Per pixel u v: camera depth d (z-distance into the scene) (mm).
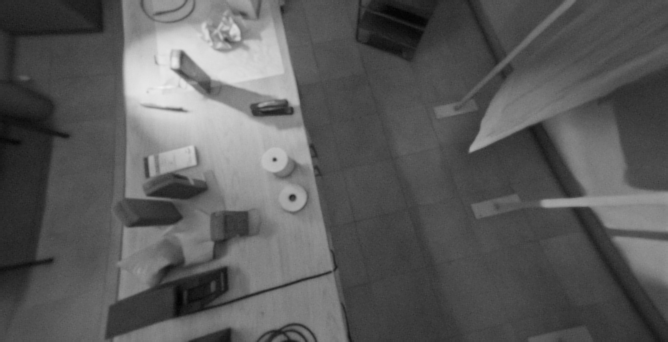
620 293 1428
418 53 1895
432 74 1840
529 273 1441
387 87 1799
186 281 470
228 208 617
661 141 1152
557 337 1350
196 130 679
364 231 1488
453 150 1660
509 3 1704
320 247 594
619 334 1372
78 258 1422
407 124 1712
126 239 593
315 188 637
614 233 1405
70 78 1754
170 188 517
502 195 1574
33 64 1774
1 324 1339
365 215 1517
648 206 1246
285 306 555
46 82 1739
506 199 1560
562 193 1586
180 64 592
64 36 1849
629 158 1261
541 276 1438
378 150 1648
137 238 593
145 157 643
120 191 1533
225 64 745
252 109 662
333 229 1488
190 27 782
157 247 533
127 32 768
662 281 1287
